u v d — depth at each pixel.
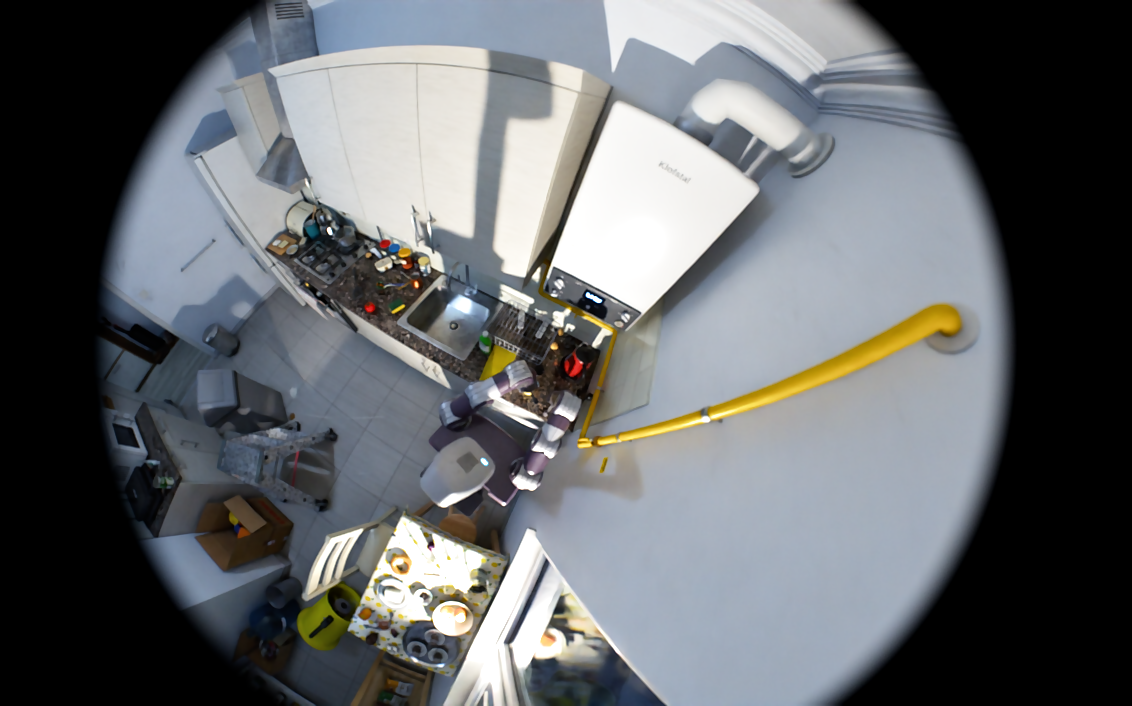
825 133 0.242
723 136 0.462
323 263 1.263
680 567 0.273
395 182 0.660
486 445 0.916
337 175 0.684
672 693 0.112
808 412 0.223
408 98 0.396
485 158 0.519
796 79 0.227
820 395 0.214
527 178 0.539
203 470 0.558
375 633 0.554
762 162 0.460
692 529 0.305
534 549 0.904
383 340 1.597
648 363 0.815
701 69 0.338
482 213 0.680
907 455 0.082
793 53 0.170
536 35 0.378
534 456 0.769
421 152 0.540
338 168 0.650
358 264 1.382
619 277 0.741
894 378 0.119
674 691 0.113
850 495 0.122
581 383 1.450
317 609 0.638
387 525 1.102
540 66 0.292
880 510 0.085
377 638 0.541
